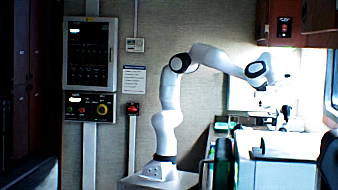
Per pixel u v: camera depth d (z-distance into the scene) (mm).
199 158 3692
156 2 3608
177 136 3692
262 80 2507
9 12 5185
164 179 2720
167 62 3644
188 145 3691
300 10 2641
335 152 753
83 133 3719
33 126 5929
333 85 2618
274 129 2908
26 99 5676
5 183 5028
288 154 1082
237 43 3580
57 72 6220
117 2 3636
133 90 3685
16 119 5423
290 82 2422
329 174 758
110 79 3589
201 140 3677
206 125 3662
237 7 3554
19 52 5416
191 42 3612
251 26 3558
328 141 760
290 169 1044
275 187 1051
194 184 2688
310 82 3122
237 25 3567
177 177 2780
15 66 5329
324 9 1089
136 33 3640
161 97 2706
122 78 3685
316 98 2900
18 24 5352
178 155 3706
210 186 1813
